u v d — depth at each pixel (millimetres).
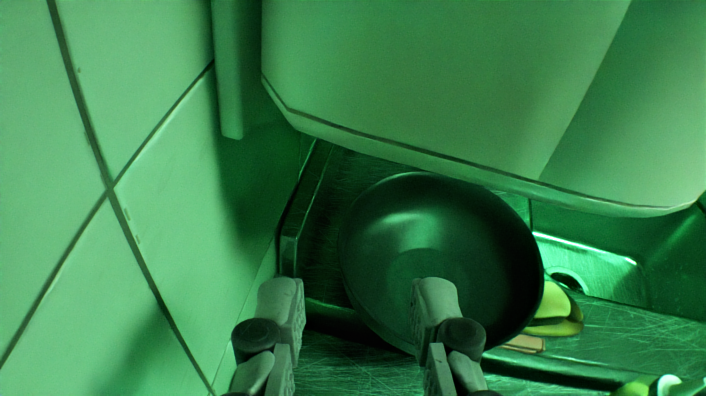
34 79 72
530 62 116
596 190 145
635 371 410
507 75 122
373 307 419
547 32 108
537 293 391
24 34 65
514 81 122
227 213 225
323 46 132
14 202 74
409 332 409
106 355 126
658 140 124
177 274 177
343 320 441
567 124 128
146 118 123
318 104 149
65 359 102
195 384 231
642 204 149
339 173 544
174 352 190
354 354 443
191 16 130
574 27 105
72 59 82
